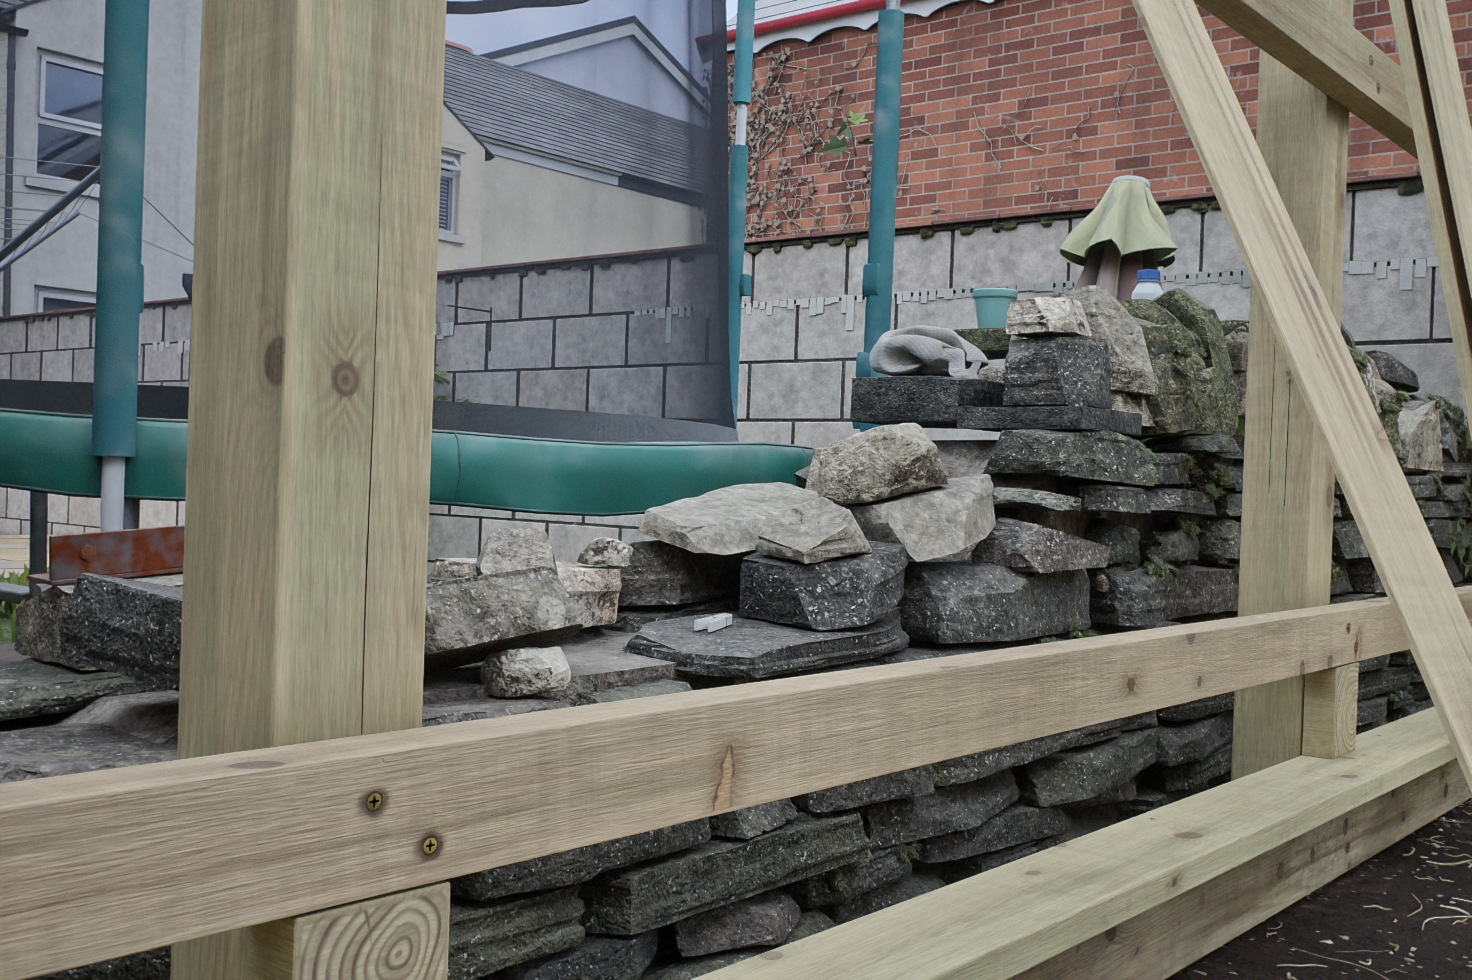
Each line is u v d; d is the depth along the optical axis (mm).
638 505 1922
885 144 2406
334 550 789
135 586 1025
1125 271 3367
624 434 2257
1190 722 2251
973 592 1729
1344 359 1148
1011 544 1820
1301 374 1067
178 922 675
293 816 720
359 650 804
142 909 661
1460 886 2075
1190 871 1416
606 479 1876
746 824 1405
